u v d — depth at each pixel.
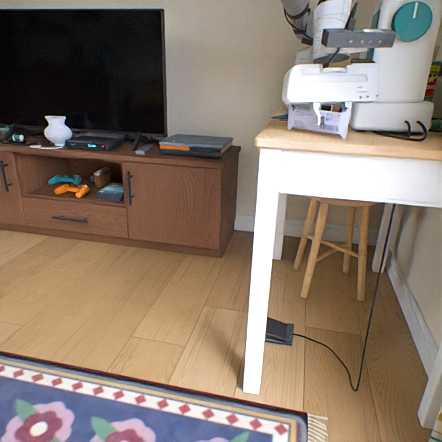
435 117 1.263
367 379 1.101
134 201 1.713
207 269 1.682
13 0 1.907
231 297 1.479
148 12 1.562
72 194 1.865
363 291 1.467
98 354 1.165
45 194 1.853
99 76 1.713
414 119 0.825
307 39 1.301
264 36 1.718
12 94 1.845
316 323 1.341
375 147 0.711
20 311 1.357
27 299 1.427
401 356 1.195
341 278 1.643
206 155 1.608
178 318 1.345
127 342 1.222
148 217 1.730
